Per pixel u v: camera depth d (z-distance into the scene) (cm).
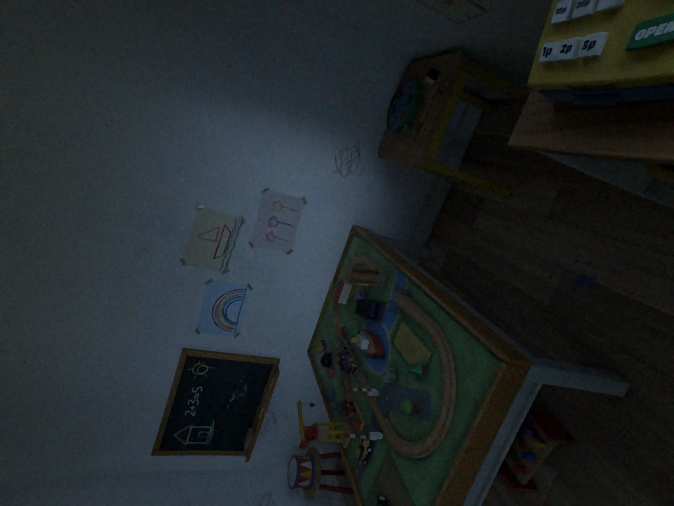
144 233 170.4
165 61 152.4
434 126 144.8
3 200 152.4
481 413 94.1
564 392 125.9
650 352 108.3
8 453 185.2
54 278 165.8
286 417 226.9
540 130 61.8
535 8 103.7
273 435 228.3
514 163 170.1
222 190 174.3
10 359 171.8
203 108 161.5
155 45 149.9
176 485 207.9
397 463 121.1
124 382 189.9
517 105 177.5
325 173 186.1
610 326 118.1
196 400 203.8
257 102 166.9
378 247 164.3
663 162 46.0
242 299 194.2
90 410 189.5
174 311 185.9
